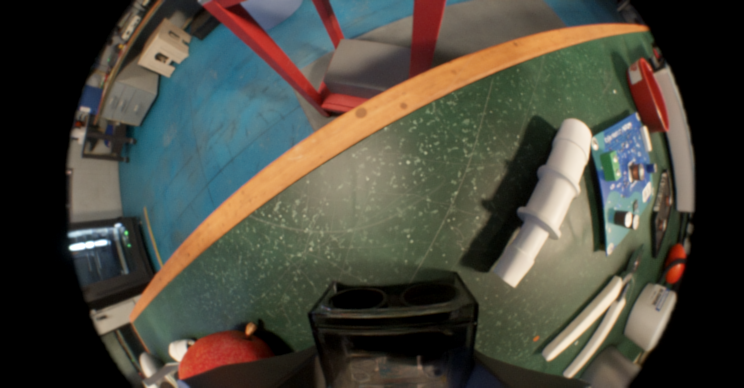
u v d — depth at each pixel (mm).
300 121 904
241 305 104
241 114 933
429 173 95
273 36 920
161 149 1010
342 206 98
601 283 84
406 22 857
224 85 947
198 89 971
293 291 100
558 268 89
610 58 78
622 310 78
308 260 99
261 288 102
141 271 827
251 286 103
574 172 67
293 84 556
